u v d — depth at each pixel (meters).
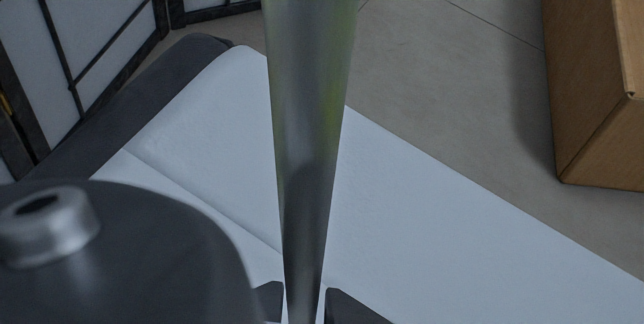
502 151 1.511
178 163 0.446
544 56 1.652
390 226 0.435
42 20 1.180
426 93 1.574
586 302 0.422
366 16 1.674
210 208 0.431
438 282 0.419
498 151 1.511
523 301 0.418
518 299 0.418
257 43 1.608
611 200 1.471
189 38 0.526
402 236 0.432
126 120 0.468
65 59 1.274
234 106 0.471
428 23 1.678
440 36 1.660
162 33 1.572
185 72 0.492
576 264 0.437
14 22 1.120
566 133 1.463
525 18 1.707
